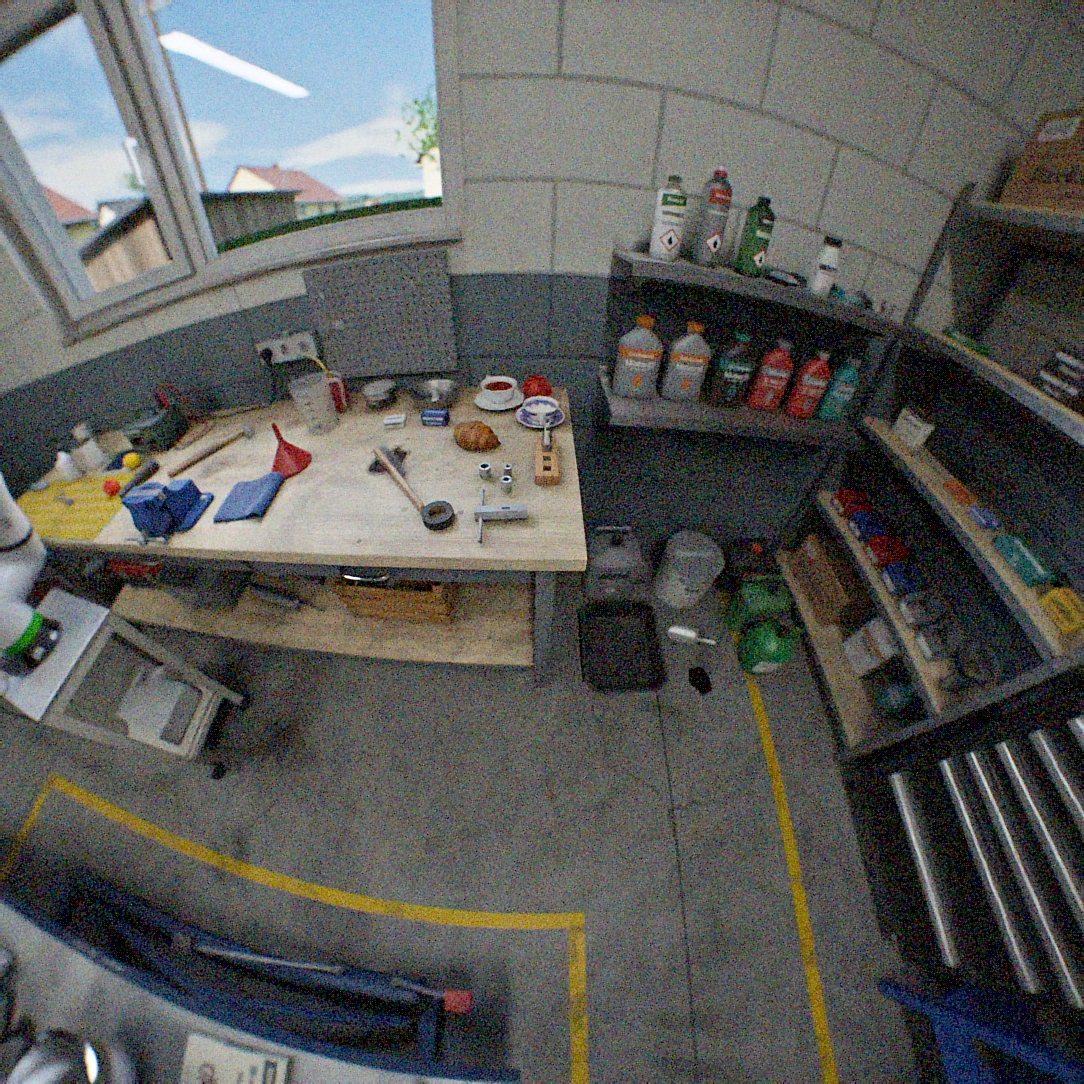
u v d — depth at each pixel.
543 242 0.776
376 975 0.594
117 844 0.665
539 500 0.729
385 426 0.910
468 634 1.219
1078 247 0.333
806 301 0.629
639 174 0.636
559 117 0.541
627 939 0.726
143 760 0.905
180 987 0.370
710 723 1.222
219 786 0.925
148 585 1.204
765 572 1.512
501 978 0.643
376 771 1.073
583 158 0.615
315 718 1.177
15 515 0.424
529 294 0.883
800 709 1.229
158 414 0.847
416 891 0.812
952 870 0.464
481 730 1.209
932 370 0.911
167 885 0.636
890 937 0.580
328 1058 0.284
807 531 1.623
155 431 0.826
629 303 0.896
